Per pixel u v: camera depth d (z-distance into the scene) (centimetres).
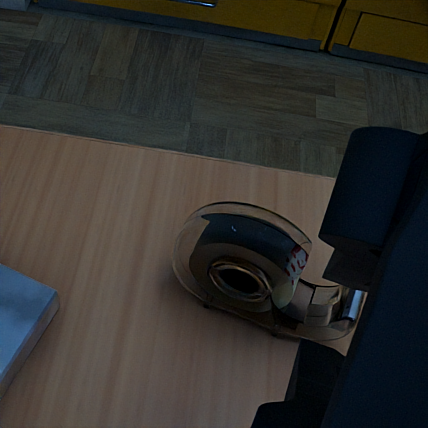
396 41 164.2
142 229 36.5
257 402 31.3
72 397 30.1
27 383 30.2
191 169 39.7
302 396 11.9
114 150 39.7
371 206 9.7
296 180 40.4
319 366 14.6
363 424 5.6
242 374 32.1
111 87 153.4
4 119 142.5
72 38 162.3
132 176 38.7
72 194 37.3
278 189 39.7
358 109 161.3
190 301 34.2
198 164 40.0
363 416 5.6
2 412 29.1
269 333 33.7
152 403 30.5
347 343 34.0
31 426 29.0
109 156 39.4
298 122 155.2
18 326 29.9
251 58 167.3
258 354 32.9
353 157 10.2
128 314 33.2
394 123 160.2
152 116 149.4
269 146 148.9
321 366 14.7
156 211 37.4
